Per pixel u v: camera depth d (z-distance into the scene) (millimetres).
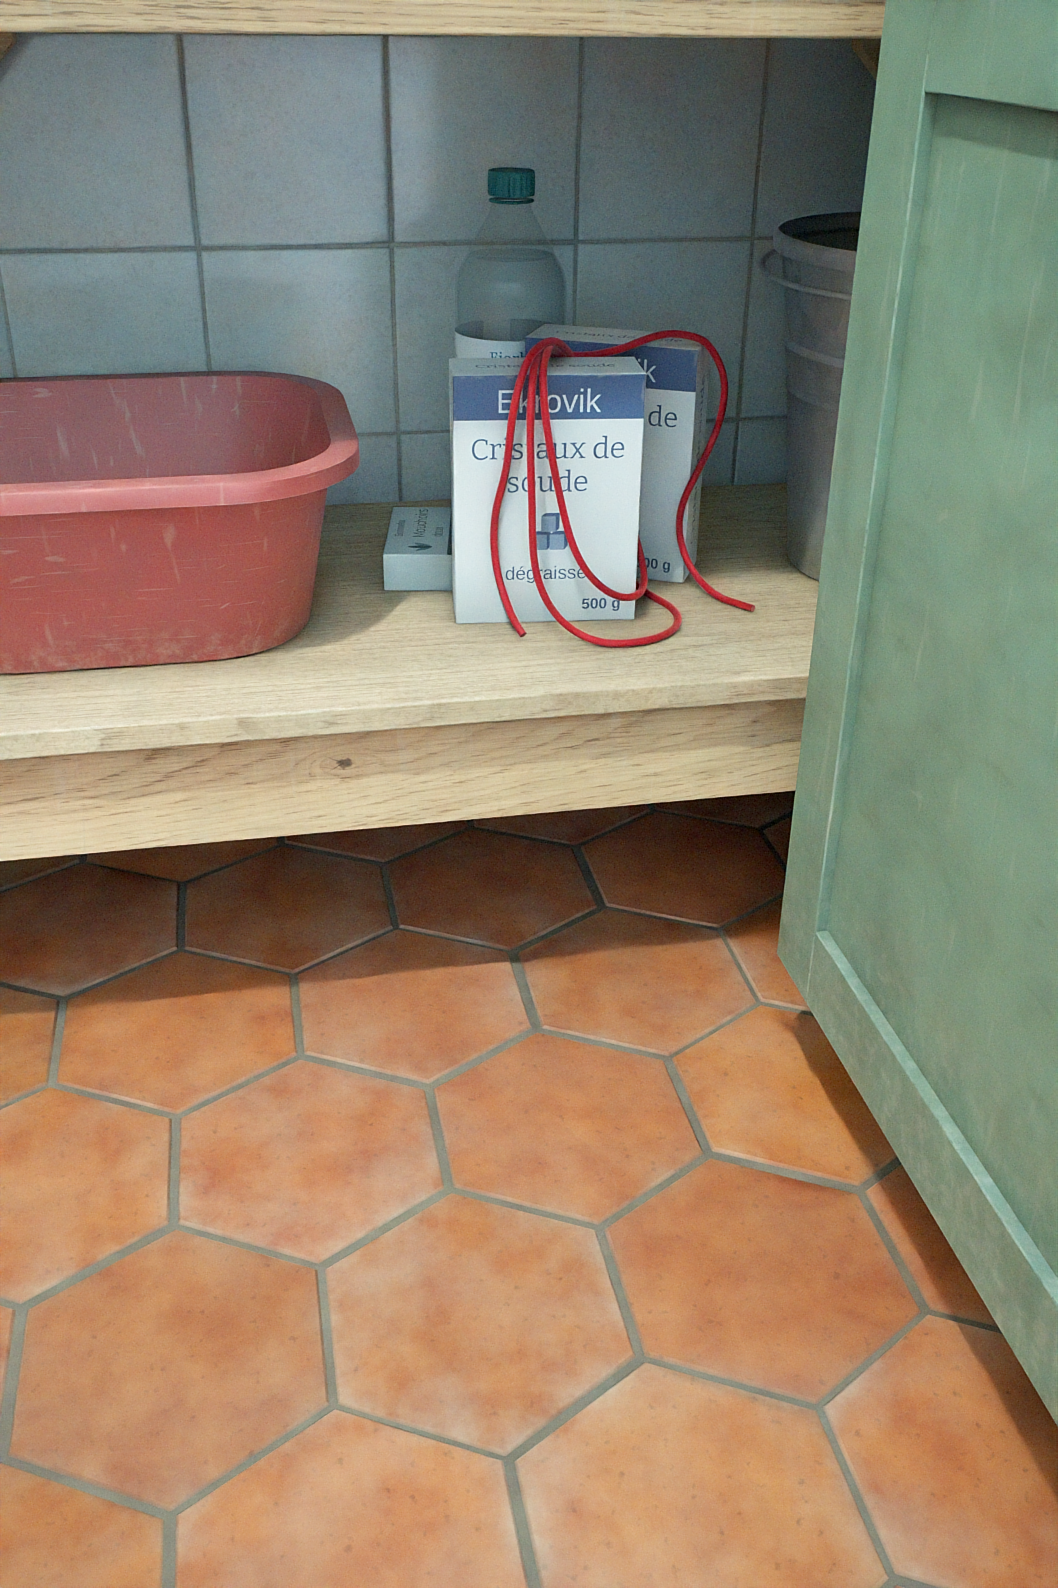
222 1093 961
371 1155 908
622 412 941
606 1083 970
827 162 1205
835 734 829
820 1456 725
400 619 1009
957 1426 741
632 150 1170
